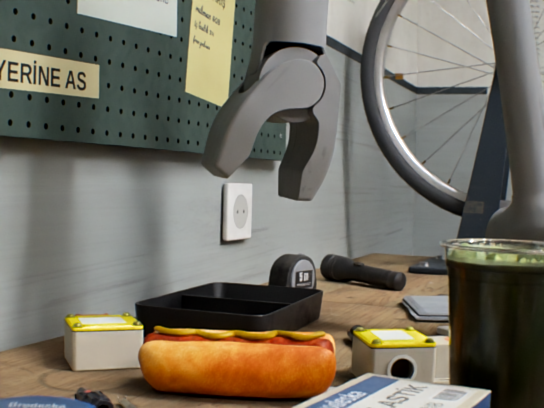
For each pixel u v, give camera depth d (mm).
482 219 1462
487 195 1457
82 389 544
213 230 1106
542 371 484
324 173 671
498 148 1447
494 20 775
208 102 1025
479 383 491
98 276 852
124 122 845
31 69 696
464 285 496
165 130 927
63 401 399
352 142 1702
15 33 674
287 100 649
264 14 663
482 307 486
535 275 473
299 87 651
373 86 1581
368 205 1839
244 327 755
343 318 950
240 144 647
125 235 899
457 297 504
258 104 643
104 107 809
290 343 581
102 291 860
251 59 683
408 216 2234
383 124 1576
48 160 764
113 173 871
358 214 1765
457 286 503
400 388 469
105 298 866
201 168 1065
